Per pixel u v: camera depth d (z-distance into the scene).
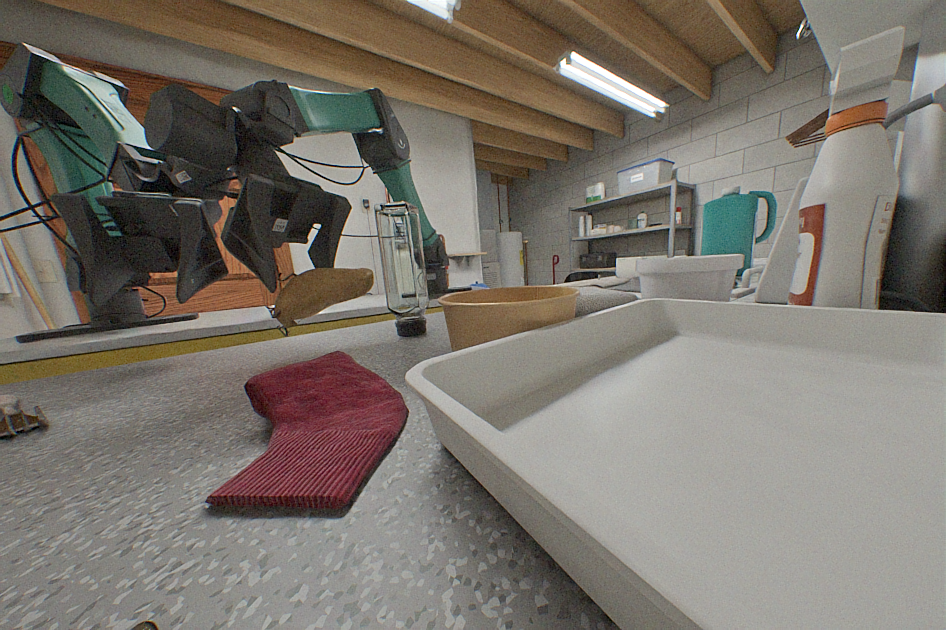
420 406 0.188
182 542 0.100
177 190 0.420
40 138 0.440
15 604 0.084
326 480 0.117
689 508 0.098
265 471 0.125
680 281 0.358
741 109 2.310
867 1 0.511
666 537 0.088
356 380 0.199
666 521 0.094
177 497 0.122
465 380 0.169
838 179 0.234
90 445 0.168
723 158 2.451
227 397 0.224
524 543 0.092
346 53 1.904
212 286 1.800
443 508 0.107
